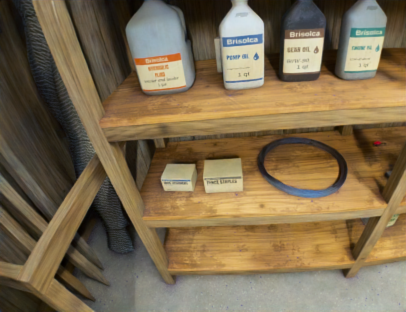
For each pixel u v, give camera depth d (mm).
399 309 802
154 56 552
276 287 983
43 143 1059
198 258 980
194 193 804
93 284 1071
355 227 997
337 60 572
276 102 510
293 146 953
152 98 611
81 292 922
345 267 906
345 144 923
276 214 706
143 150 1189
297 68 567
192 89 630
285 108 494
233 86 582
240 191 787
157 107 561
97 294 1029
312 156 889
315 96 514
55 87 866
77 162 991
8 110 866
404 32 788
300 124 516
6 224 672
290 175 821
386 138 921
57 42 426
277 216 713
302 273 1016
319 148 923
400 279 905
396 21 768
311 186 768
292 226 1051
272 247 981
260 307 924
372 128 990
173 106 555
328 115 499
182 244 1043
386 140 911
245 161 911
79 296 1023
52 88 887
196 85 651
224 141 1040
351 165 822
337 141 946
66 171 1212
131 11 749
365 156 851
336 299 900
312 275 1001
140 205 739
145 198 811
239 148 985
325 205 698
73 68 458
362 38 502
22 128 941
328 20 793
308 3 488
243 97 551
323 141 957
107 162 608
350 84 548
